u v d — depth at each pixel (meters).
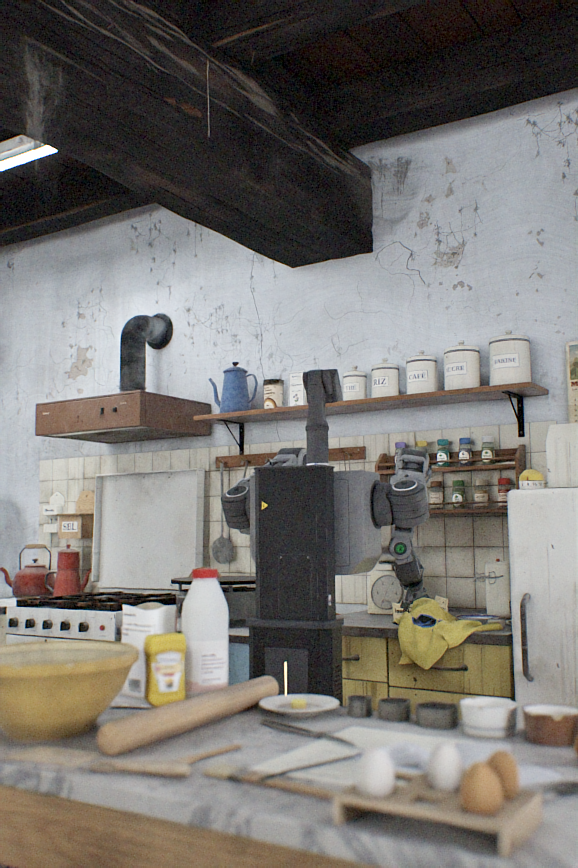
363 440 3.368
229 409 3.524
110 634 3.217
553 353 3.003
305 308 3.566
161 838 1.134
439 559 3.160
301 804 1.027
